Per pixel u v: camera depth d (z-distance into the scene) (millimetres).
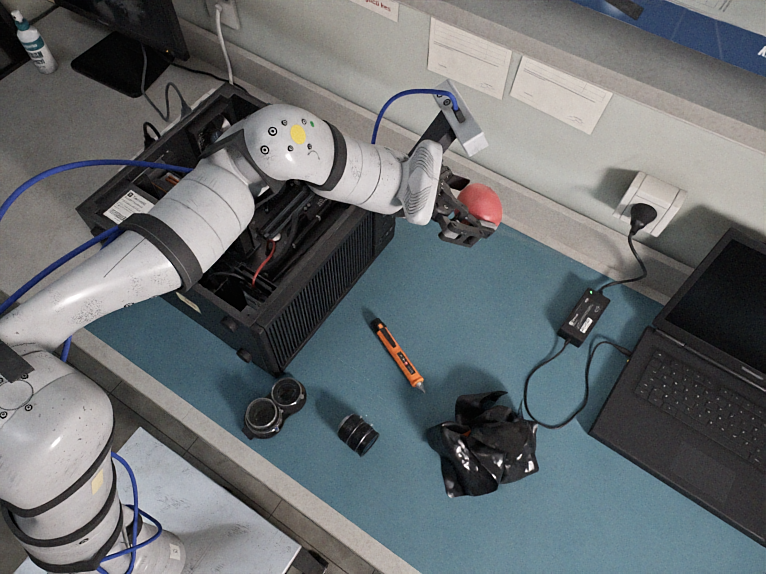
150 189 1056
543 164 1051
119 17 1246
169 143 1052
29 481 377
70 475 410
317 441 951
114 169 1234
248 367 1014
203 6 1282
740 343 951
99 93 1345
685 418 947
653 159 912
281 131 524
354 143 611
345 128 1274
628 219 979
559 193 1082
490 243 1143
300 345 1020
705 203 918
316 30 1131
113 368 1015
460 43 956
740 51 538
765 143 517
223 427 962
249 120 539
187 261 476
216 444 951
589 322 1027
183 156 1101
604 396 991
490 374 1009
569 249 1139
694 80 541
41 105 1324
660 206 922
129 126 1295
